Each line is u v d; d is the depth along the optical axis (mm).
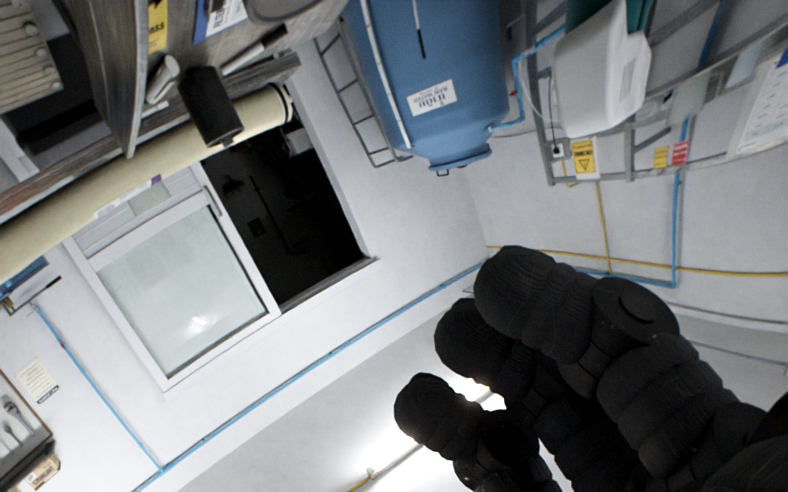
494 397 2918
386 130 2636
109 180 733
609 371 55
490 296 60
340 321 3748
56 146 1036
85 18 394
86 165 682
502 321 61
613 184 2526
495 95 2245
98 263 2593
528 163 2957
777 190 1918
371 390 3598
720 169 2020
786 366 1973
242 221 5683
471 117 2285
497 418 89
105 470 3332
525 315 59
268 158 5213
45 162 1051
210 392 3492
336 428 3399
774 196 1935
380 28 2052
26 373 2704
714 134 1966
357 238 3549
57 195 707
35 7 762
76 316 2725
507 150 3015
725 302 2411
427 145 2535
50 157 1048
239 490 3332
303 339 3667
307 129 2899
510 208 3469
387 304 3881
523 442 87
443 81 2146
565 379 64
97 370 2975
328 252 6499
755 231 2059
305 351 3725
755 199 1988
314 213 6094
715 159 1764
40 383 2789
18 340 2578
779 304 2166
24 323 2551
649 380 50
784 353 2118
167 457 3552
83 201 729
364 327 3882
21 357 2640
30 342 2630
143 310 2951
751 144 1663
